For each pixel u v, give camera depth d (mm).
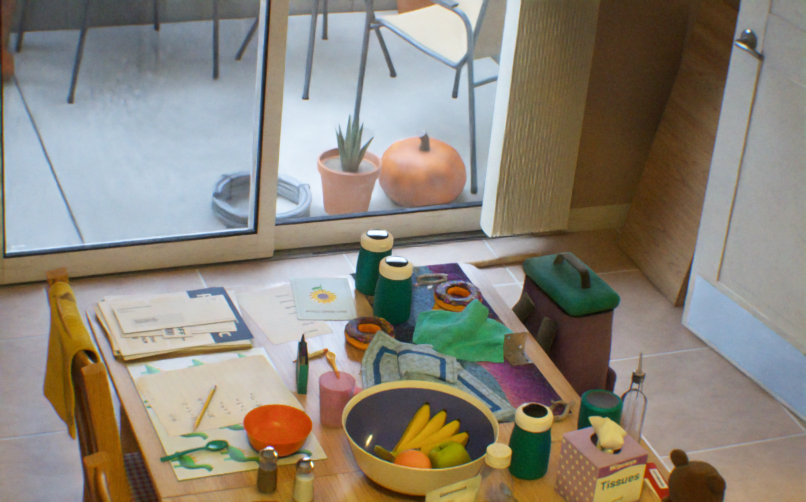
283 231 5512
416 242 5673
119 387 3476
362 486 3264
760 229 4955
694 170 5400
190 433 3358
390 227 5644
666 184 5532
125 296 3757
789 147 4788
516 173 5503
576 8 5280
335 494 3235
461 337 3714
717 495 3338
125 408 3415
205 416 3411
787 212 4843
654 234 5573
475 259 5613
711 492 3334
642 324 5349
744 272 5050
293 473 3280
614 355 5179
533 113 5427
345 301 3839
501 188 5525
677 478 3364
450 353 3688
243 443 3346
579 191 5772
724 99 4984
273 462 3187
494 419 3297
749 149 4940
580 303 3750
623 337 5273
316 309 3798
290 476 3271
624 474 3208
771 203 4895
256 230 5433
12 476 4417
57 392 3349
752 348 5073
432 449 3271
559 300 3775
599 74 5574
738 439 4847
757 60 4831
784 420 4949
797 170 4777
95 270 5300
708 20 5386
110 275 5326
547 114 5429
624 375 5088
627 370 5113
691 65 5453
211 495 3199
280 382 3538
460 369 3633
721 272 5147
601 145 5712
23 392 4747
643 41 5571
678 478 3361
